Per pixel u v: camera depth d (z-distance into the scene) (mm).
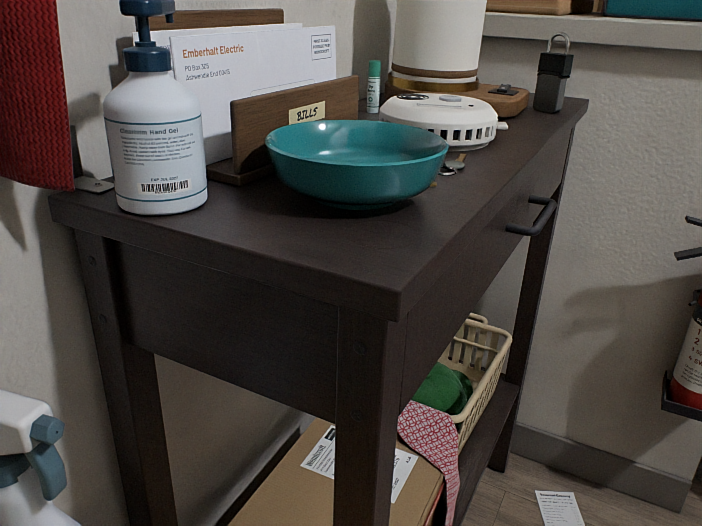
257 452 878
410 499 765
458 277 491
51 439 353
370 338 364
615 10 994
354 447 408
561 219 1087
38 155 397
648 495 1204
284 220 417
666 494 1184
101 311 492
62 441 538
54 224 477
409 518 738
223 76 495
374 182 400
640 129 969
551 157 810
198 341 460
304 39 584
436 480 796
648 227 1020
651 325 1082
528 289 1077
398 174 401
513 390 1150
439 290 447
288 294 395
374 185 402
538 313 1180
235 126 460
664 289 1047
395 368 390
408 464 821
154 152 394
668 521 1169
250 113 469
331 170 395
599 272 1090
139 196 407
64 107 386
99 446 581
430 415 880
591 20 926
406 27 782
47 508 401
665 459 1169
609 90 969
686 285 1026
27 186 448
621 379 1149
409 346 410
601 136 1001
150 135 388
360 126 517
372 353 368
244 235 390
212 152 502
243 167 478
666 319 1065
